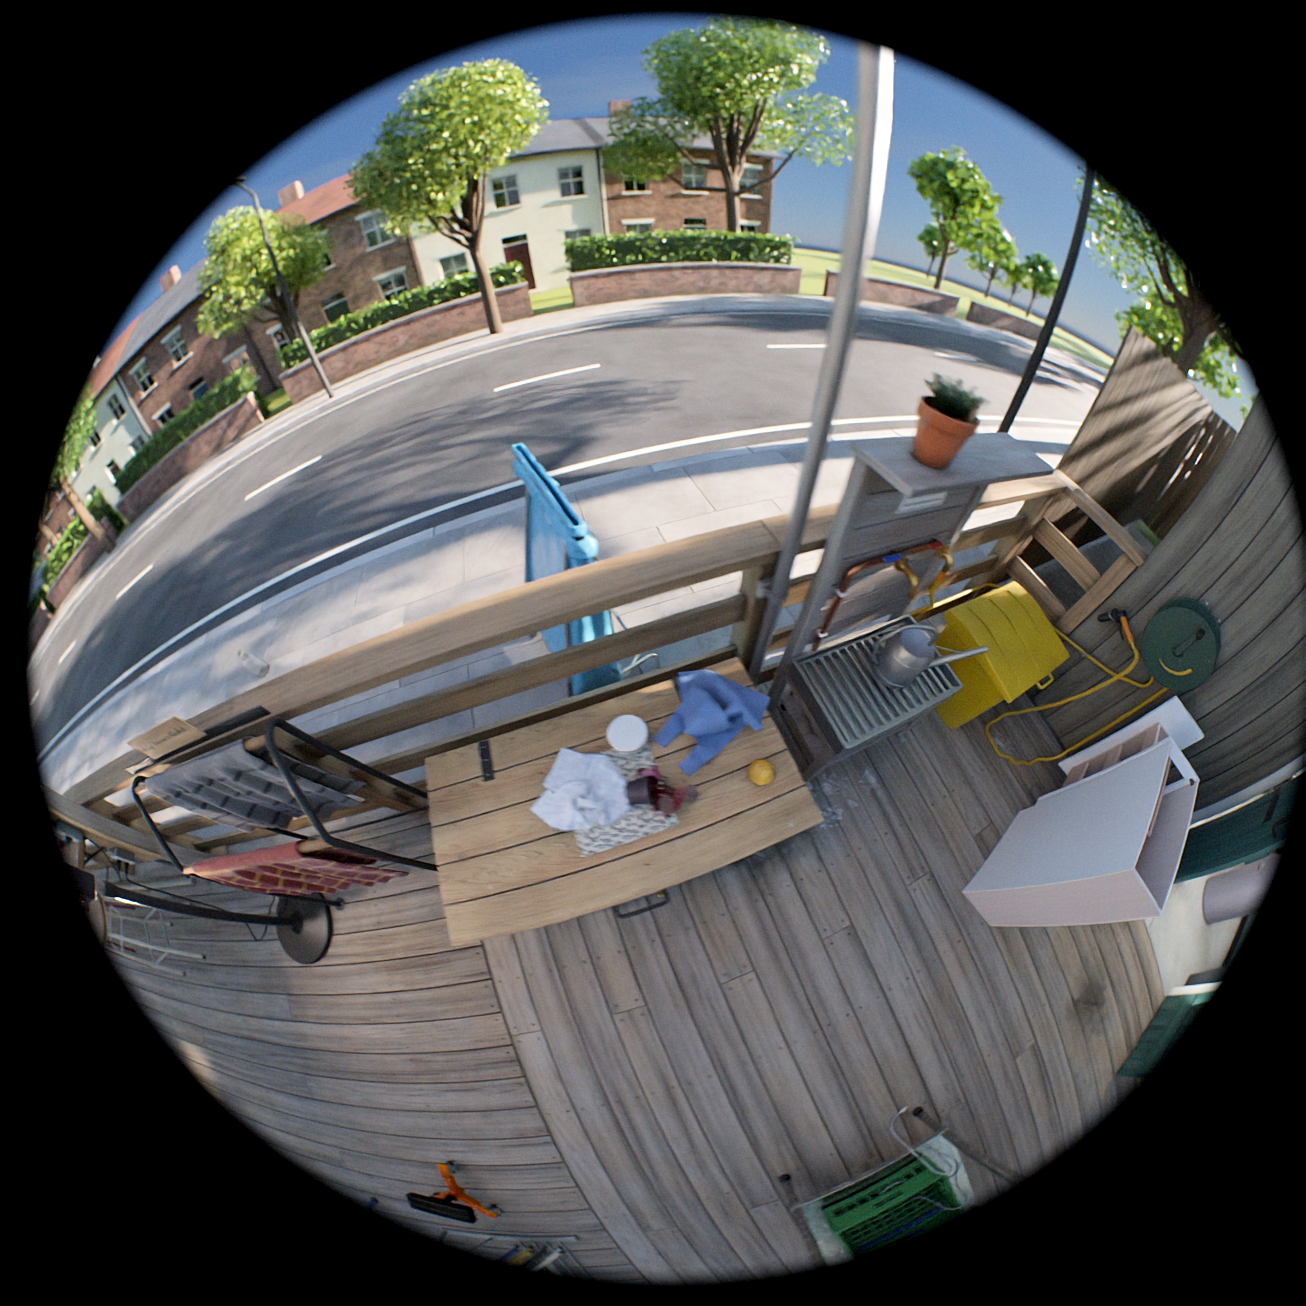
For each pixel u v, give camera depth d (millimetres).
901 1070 902
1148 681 1042
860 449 702
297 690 753
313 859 751
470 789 1069
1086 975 918
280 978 1018
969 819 1467
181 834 1053
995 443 769
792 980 1183
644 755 1125
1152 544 2678
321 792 876
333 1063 832
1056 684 1573
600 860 962
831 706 1298
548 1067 994
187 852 948
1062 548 1383
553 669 1101
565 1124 847
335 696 763
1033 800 1467
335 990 1055
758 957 1245
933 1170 421
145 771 586
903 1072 895
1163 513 2531
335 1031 936
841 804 1567
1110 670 1239
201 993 787
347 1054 881
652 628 1114
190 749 645
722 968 1229
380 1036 973
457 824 1008
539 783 1082
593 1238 462
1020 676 1310
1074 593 2224
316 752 975
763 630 1184
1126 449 1383
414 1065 923
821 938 1268
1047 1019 860
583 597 874
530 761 1131
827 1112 842
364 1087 799
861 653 1411
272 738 653
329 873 870
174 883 923
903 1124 744
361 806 1381
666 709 1206
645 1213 578
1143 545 2647
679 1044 1063
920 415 609
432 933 1274
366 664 791
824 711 1265
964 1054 881
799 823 998
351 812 1396
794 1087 927
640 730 1114
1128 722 1171
